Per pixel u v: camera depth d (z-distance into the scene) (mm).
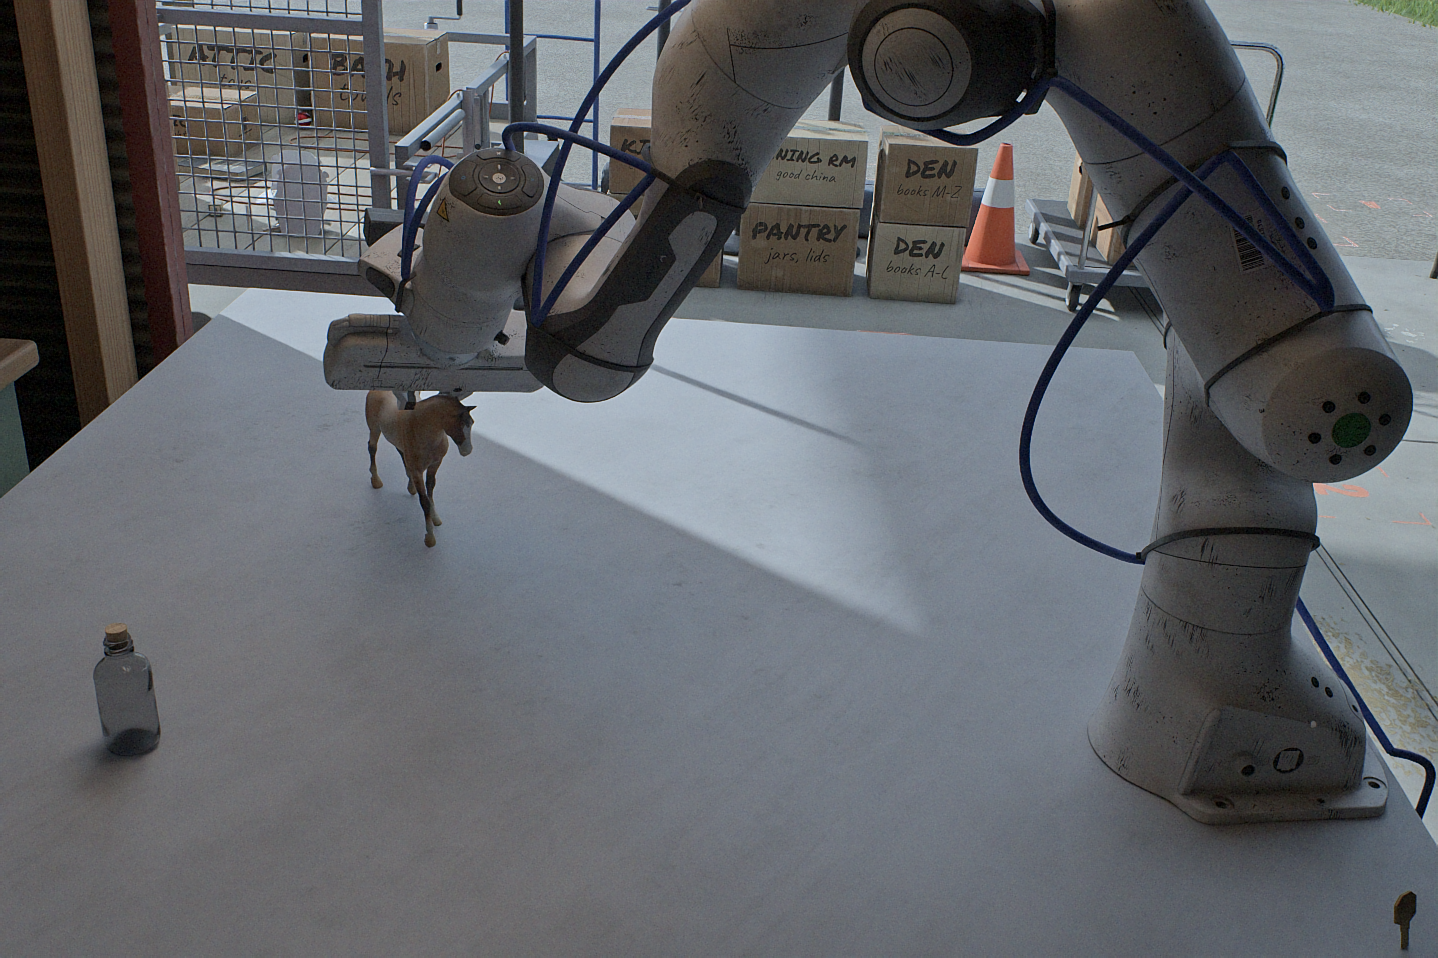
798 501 1466
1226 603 986
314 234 3663
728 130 957
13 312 1864
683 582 1299
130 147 1786
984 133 859
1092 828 1010
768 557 1352
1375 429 845
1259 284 865
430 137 3470
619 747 1066
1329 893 961
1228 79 840
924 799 1029
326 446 1525
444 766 1033
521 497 1439
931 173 4691
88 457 1468
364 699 1104
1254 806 1028
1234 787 1041
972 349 1922
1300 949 911
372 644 1176
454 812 987
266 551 1309
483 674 1145
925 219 4762
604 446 1565
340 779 1013
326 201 3406
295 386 1672
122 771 1008
